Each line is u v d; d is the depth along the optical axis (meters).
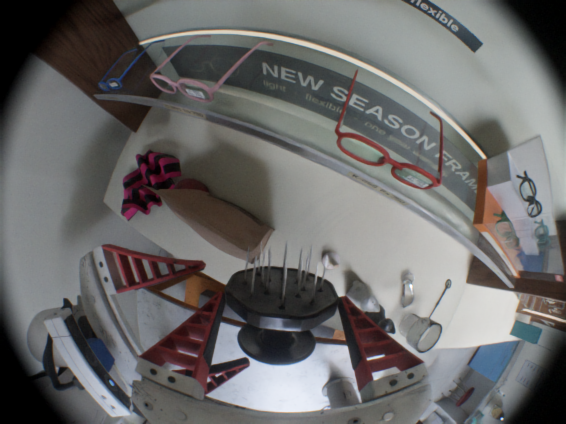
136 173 0.451
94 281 0.094
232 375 0.131
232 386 0.531
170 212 0.451
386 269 0.450
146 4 0.096
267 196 0.458
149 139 0.465
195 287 0.999
